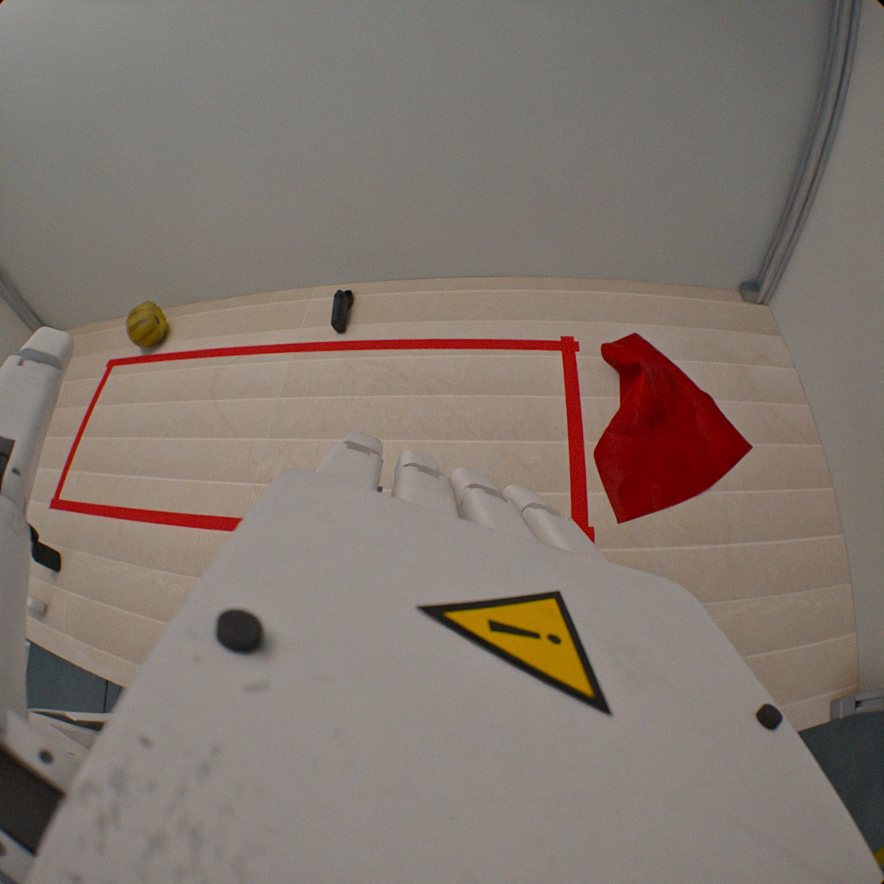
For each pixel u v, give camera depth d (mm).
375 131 562
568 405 649
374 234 733
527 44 427
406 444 648
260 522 54
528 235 711
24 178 531
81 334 920
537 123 532
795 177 496
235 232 726
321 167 617
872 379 427
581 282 772
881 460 411
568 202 644
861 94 281
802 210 522
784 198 537
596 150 556
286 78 478
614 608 65
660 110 475
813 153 427
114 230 693
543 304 752
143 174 593
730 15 310
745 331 685
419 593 53
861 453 458
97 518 646
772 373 637
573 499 580
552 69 455
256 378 745
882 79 224
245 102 506
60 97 411
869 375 434
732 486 557
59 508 666
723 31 336
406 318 769
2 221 605
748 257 662
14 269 736
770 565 494
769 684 419
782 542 505
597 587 70
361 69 473
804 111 391
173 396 754
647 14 351
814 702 389
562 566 73
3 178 511
